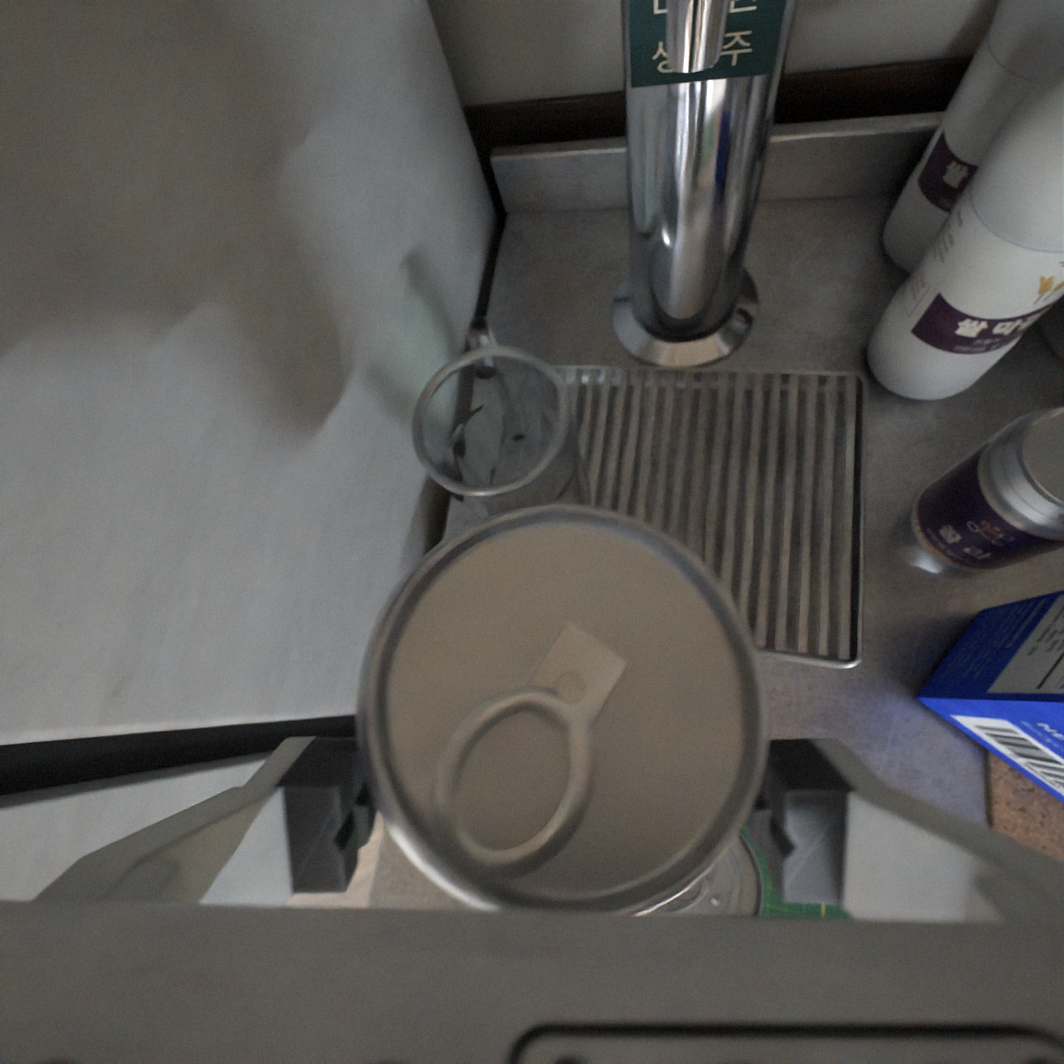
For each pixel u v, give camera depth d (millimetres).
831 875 81
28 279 170
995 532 300
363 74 321
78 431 188
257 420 268
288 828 85
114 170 191
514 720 80
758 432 399
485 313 552
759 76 256
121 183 194
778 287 451
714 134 276
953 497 320
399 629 82
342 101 305
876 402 410
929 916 70
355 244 330
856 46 396
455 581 85
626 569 86
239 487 261
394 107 356
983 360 350
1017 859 64
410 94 373
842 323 432
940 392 385
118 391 200
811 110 439
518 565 86
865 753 354
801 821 80
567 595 85
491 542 87
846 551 366
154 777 236
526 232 523
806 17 384
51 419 180
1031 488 268
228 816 77
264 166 256
